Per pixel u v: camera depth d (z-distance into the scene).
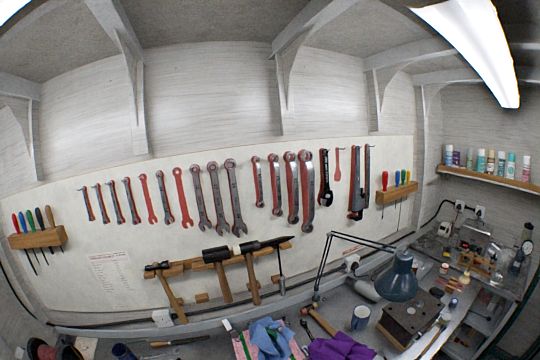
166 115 0.603
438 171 1.235
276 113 0.743
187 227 0.681
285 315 0.862
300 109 0.775
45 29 0.147
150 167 0.597
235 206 0.707
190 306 0.758
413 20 0.401
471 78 0.628
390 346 0.566
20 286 0.321
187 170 0.647
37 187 0.410
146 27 0.392
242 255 0.711
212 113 0.660
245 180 0.728
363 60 0.841
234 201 0.703
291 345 0.679
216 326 0.795
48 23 0.139
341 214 0.929
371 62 0.799
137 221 0.591
